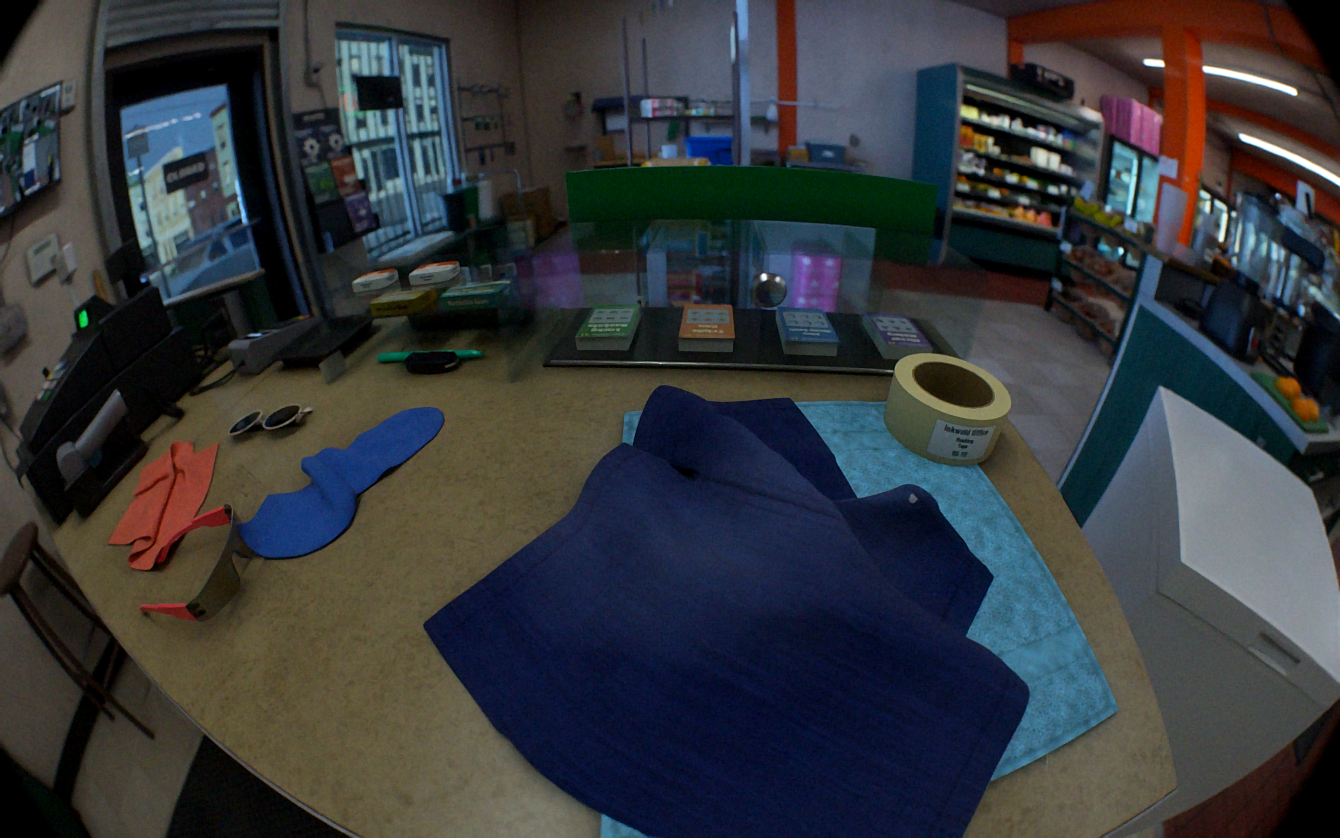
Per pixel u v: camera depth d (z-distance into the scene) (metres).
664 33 3.851
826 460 0.352
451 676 0.218
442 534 0.309
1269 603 0.158
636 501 0.291
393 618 0.247
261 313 0.677
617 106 4.351
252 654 0.203
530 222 3.987
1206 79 1.328
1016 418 1.887
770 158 4.216
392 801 0.149
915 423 0.346
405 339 0.612
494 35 3.449
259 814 0.536
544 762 0.172
